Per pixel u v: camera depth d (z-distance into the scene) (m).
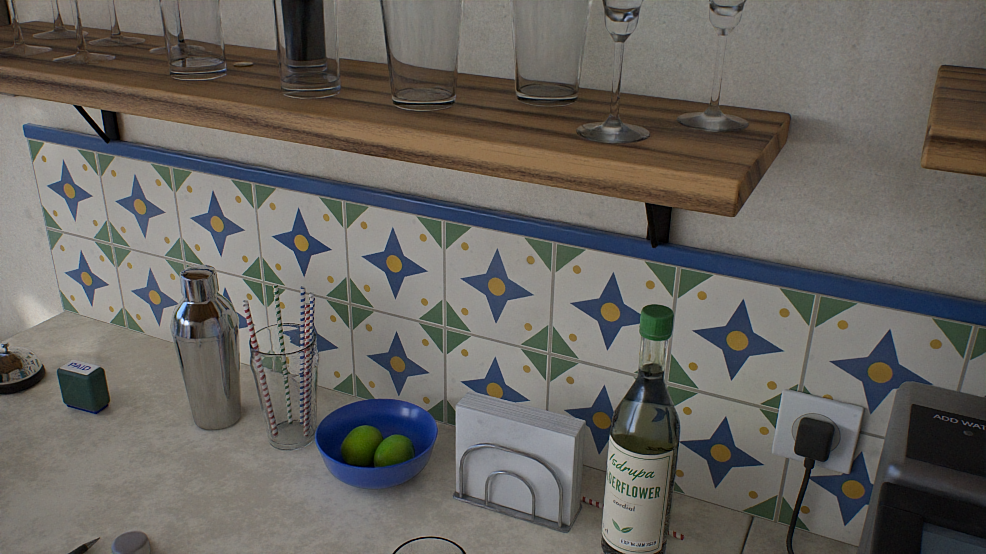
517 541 1.018
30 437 1.185
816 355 0.952
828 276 0.912
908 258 0.885
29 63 1.029
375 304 1.200
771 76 0.877
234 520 1.043
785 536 1.032
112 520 1.040
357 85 0.955
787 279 0.929
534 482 1.032
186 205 1.288
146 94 0.930
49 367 1.346
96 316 1.480
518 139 0.780
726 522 1.053
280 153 1.190
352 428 1.162
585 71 0.960
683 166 0.718
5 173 1.463
